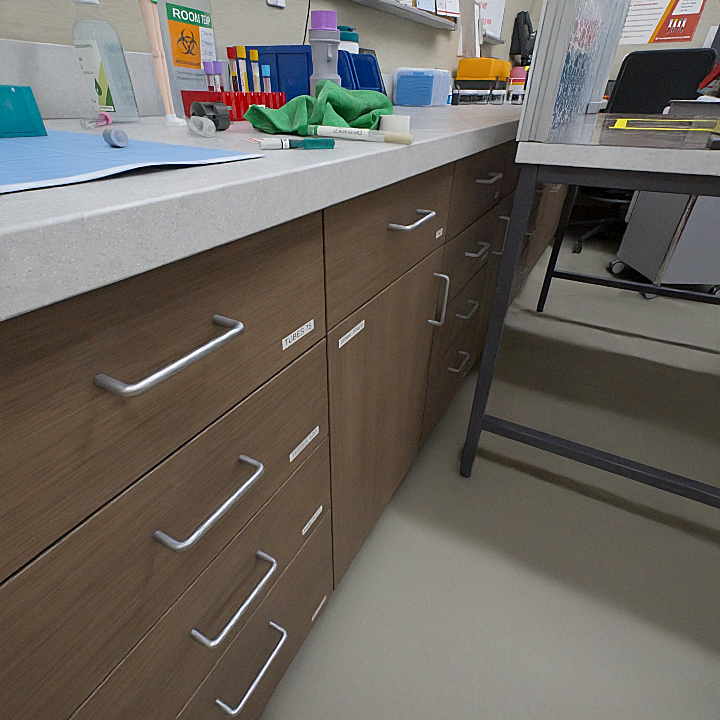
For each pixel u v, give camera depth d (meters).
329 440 0.627
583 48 1.139
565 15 0.666
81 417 0.277
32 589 0.281
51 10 0.703
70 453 0.277
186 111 0.813
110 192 0.264
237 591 0.509
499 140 0.907
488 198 1.061
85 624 0.327
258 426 0.453
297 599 0.680
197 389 0.360
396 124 0.586
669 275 2.228
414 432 1.052
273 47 0.927
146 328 0.301
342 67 0.997
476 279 1.196
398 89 1.639
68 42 0.732
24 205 0.231
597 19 1.216
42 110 0.707
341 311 0.547
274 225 0.354
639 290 1.899
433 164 0.621
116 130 0.414
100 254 0.235
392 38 1.605
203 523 0.371
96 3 0.635
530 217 1.771
